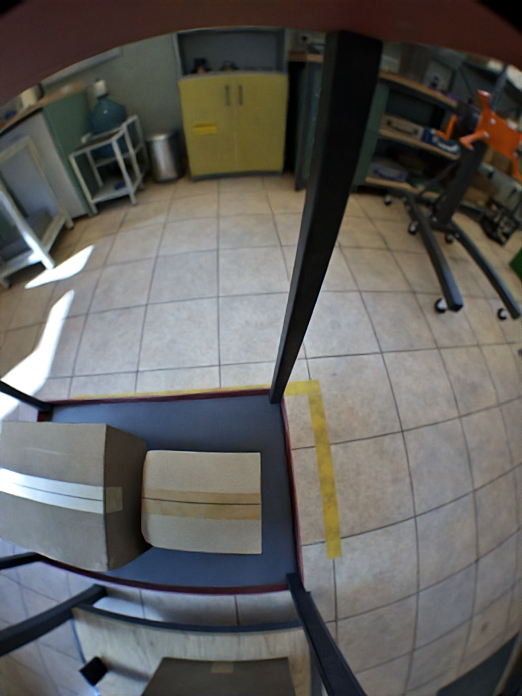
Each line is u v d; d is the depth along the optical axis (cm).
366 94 7.1
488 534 52.4
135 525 39.4
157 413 57.8
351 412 76.5
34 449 34.1
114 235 119.3
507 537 49.5
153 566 42.0
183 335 89.3
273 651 31.6
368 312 93.5
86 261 110.9
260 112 99.2
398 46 53.6
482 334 89.8
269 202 128.3
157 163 129.3
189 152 120.0
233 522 34.1
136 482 44.3
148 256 109.0
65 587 48.2
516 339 89.1
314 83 70.4
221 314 93.0
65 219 117.3
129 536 36.0
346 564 56.0
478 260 97.2
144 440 54.9
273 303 95.0
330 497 65.4
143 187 141.5
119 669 25.1
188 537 32.9
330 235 16.6
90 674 18.7
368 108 7.8
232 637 33.7
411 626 41.5
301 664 29.1
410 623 42.3
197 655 30.7
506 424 70.6
